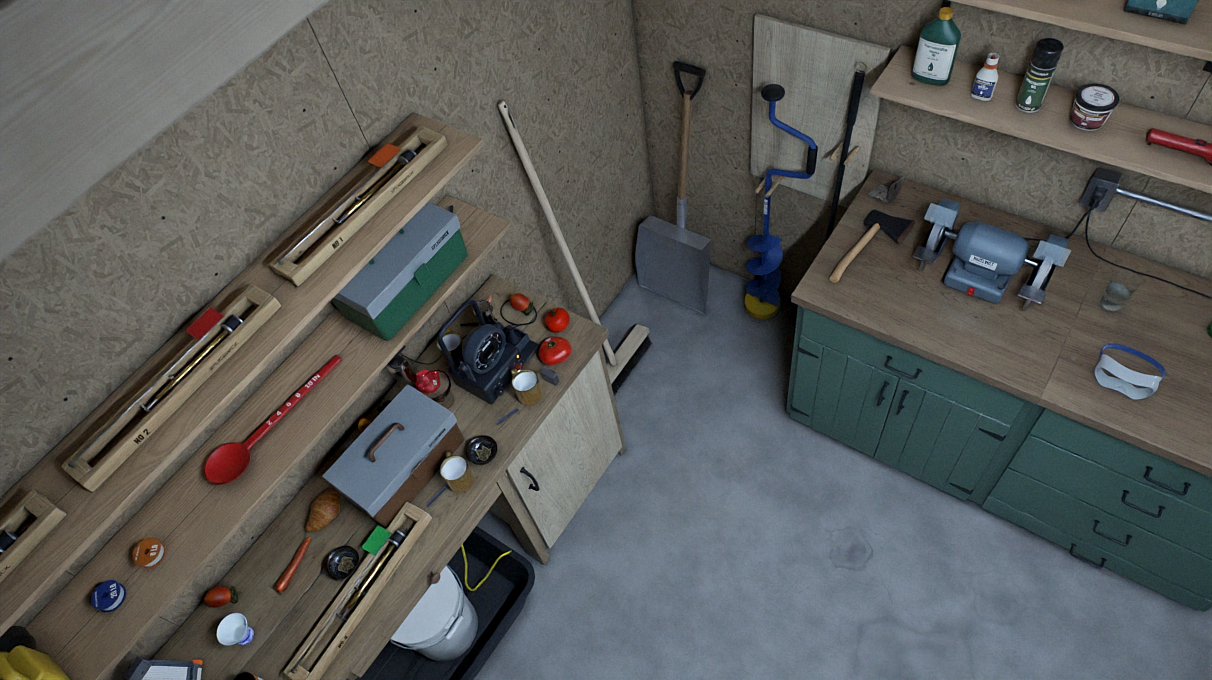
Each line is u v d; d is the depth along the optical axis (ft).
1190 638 8.682
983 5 6.327
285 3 2.278
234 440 6.706
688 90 9.978
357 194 6.558
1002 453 8.493
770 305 11.770
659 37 9.594
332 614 7.134
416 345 8.664
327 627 7.138
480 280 9.175
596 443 9.744
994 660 8.829
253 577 7.538
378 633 7.156
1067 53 6.960
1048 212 8.279
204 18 2.100
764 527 10.038
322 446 8.041
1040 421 7.652
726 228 11.626
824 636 9.213
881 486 10.133
